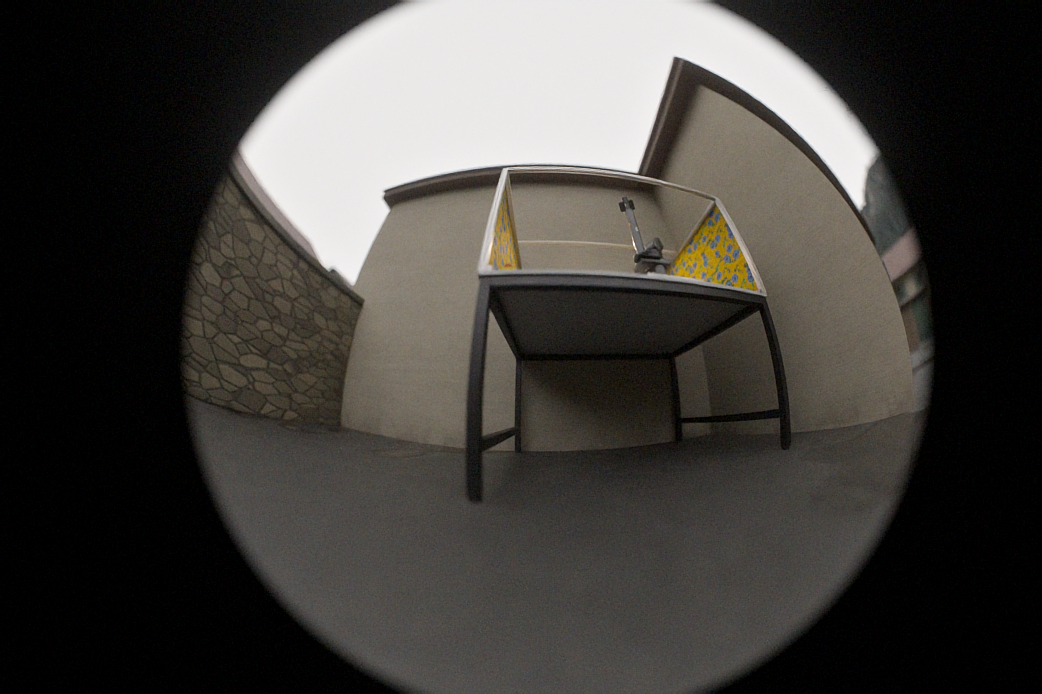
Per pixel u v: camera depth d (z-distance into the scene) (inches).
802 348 36.50
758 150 33.89
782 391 30.23
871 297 12.95
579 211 105.84
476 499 24.22
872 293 12.45
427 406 73.88
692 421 63.04
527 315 48.27
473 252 94.89
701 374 82.11
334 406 65.00
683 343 68.22
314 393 54.19
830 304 26.21
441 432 71.47
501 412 75.00
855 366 18.89
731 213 57.68
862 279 14.85
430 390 75.73
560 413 75.86
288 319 41.33
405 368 77.55
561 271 34.04
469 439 26.53
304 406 47.87
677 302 41.99
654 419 76.23
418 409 73.27
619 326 54.66
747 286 42.04
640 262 41.48
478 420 27.35
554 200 108.01
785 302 41.86
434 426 71.91
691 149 67.68
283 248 33.02
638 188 115.71
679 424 71.86
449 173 104.19
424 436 70.47
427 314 84.76
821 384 29.40
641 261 41.07
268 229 23.16
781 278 42.17
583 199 109.44
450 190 110.69
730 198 55.81
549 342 65.96
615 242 100.03
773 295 46.27
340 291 68.94
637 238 42.48
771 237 42.68
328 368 63.42
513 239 67.13
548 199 108.13
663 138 78.18
